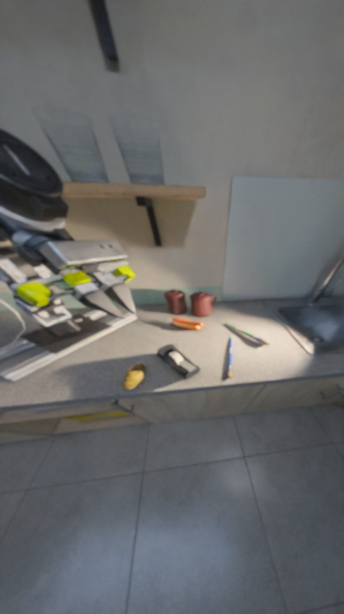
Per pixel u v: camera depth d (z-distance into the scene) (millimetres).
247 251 634
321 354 533
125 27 287
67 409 730
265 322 684
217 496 846
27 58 299
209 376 460
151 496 843
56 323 495
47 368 475
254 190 485
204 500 834
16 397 402
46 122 355
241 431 1096
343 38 318
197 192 354
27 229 180
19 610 601
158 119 369
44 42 289
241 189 479
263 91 355
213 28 296
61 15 274
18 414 710
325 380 641
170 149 407
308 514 801
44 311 447
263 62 328
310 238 622
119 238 554
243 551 712
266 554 706
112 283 243
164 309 760
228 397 678
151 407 664
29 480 886
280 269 718
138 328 638
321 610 609
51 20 276
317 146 432
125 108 352
